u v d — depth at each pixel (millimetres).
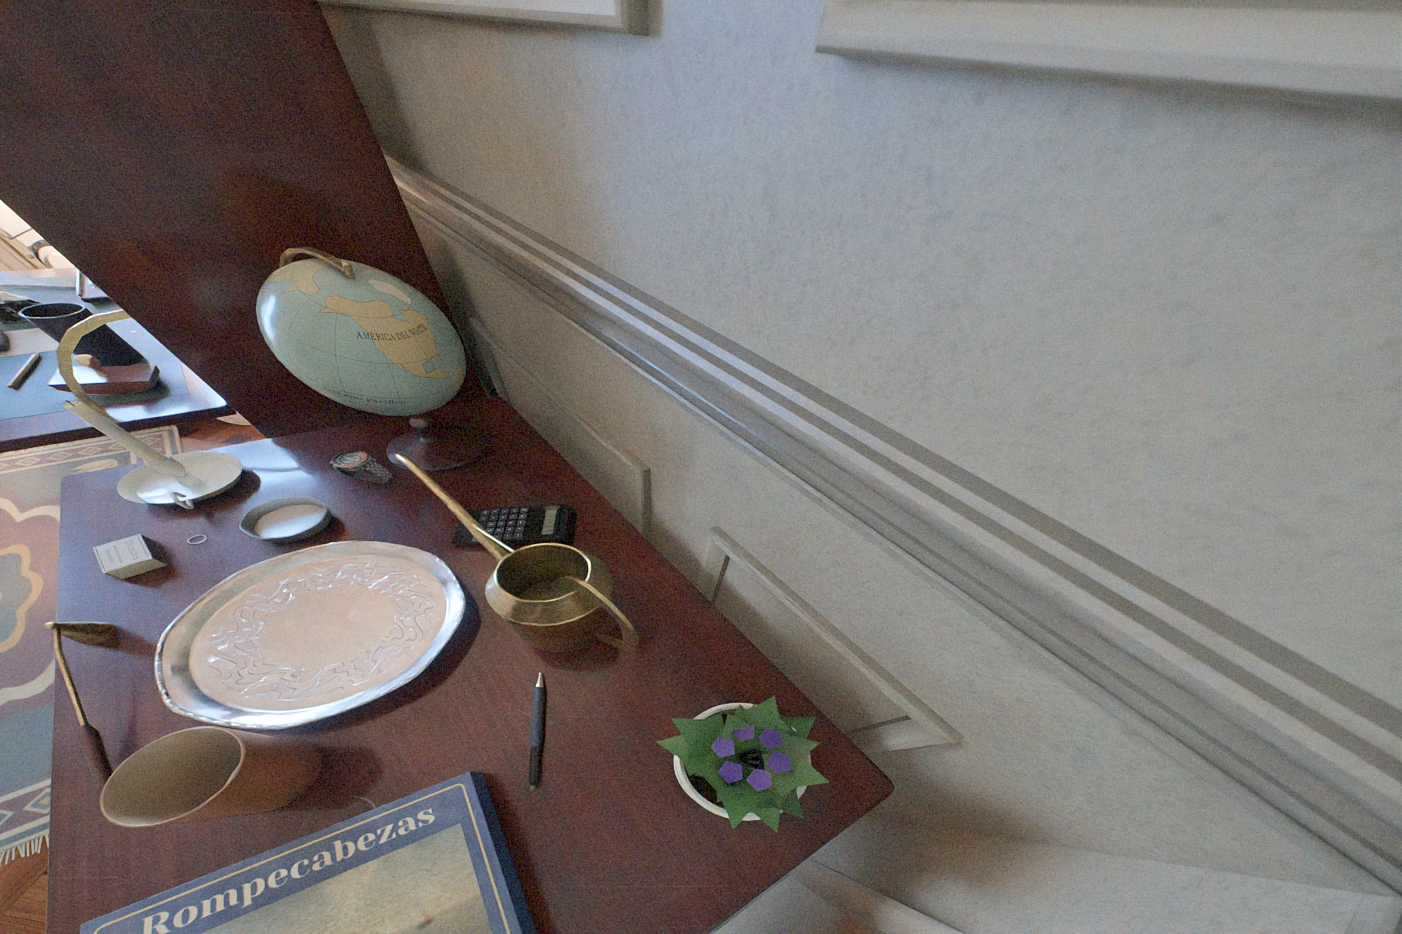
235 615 483
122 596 504
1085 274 167
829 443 282
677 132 271
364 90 643
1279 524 163
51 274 1001
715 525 537
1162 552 197
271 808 373
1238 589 183
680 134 270
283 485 640
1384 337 126
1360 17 100
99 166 486
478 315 831
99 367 707
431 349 516
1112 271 161
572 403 686
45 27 411
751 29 208
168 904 308
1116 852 320
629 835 390
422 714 444
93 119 461
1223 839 250
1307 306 133
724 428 392
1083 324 175
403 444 692
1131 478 190
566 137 354
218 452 650
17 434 646
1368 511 146
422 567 544
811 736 460
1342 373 135
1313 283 130
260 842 367
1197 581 192
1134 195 147
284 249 610
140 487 610
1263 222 131
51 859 349
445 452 686
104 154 481
